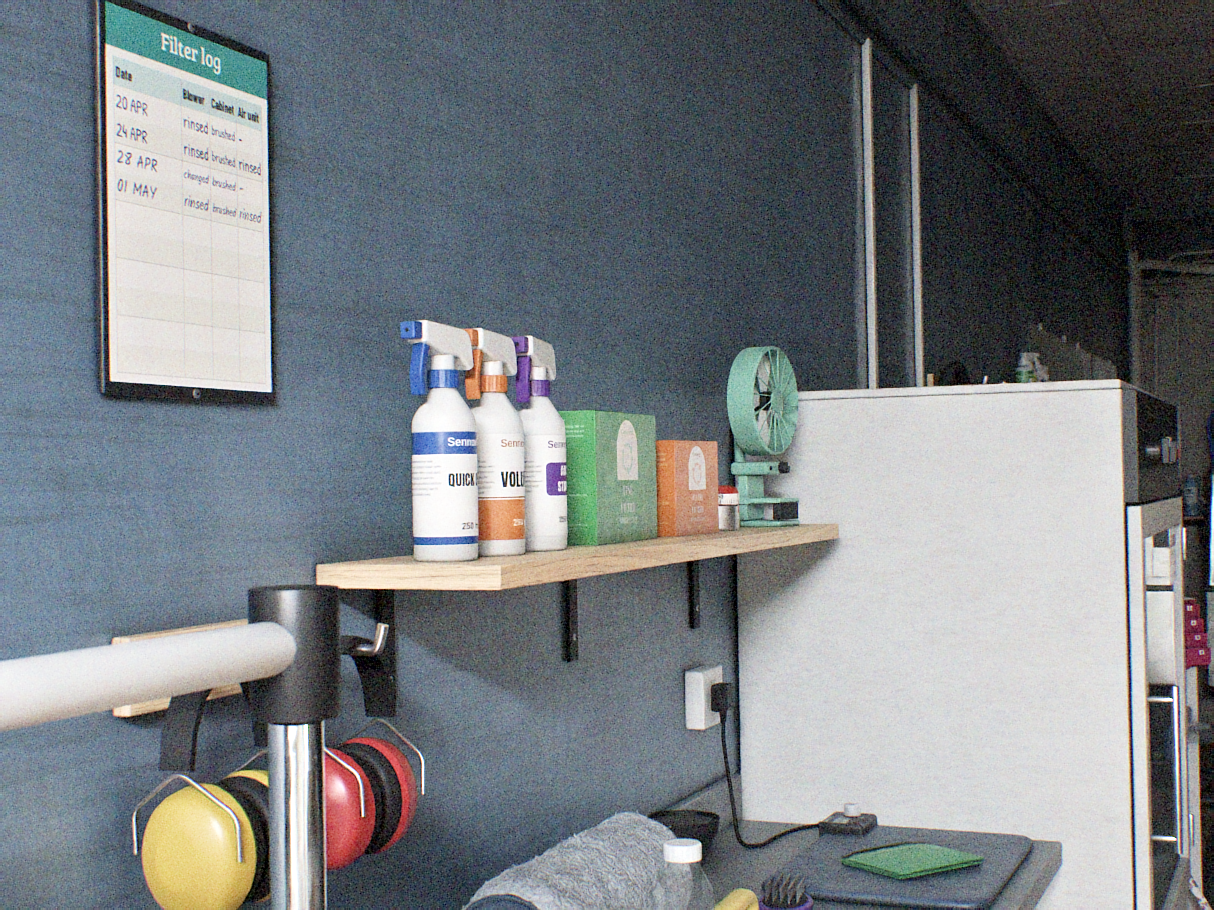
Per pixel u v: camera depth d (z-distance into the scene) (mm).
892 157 3671
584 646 2061
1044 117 5853
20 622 1164
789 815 2559
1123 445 2387
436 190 1737
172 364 1313
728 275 2609
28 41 1185
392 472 1640
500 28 1885
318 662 845
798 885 1988
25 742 1166
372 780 1389
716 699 2389
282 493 1464
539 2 1984
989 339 4737
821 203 3122
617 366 2181
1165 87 5563
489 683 1822
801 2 3028
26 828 1165
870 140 3417
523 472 1619
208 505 1365
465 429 1513
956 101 4195
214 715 1366
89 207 1240
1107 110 5903
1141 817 2356
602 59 2159
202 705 1220
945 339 4161
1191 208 8173
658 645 2294
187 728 1211
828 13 3187
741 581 2593
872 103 3436
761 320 2761
